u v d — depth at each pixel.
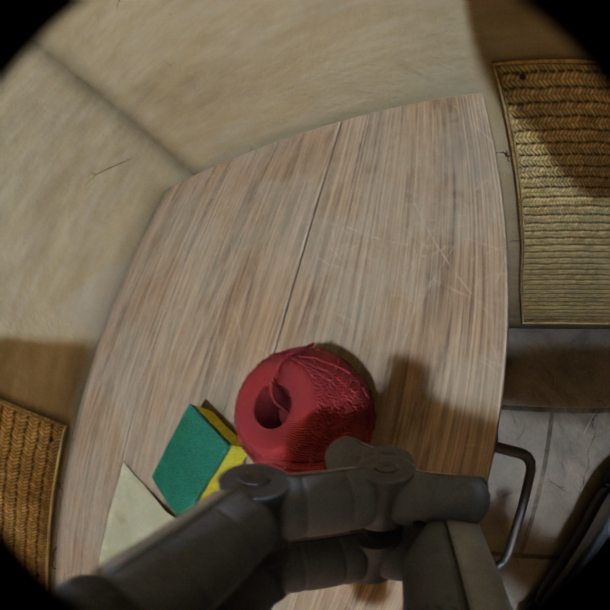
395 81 0.333
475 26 0.225
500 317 0.174
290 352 0.166
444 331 0.191
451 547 0.054
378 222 0.254
